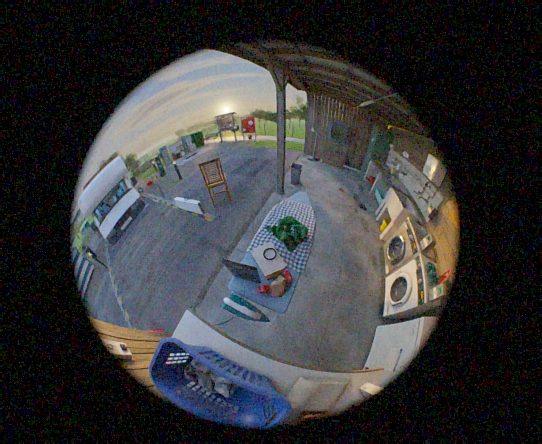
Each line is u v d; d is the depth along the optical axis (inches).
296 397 9.04
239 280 28.76
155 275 63.17
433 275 16.82
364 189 112.70
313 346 39.87
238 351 18.13
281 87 38.20
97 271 55.39
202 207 93.30
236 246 75.49
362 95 38.10
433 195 24.98
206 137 262.21
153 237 83.99
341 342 38.30
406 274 32.08
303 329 45.87
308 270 64.00
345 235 76.10
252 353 17.91
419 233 32.64
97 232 105.78
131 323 37.89
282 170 86.53
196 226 87.87
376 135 76.72
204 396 8.84
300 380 12.32
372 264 61.07
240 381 8.51
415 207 46.49
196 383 10.24
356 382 8.67
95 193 46.52
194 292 58.32
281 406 5.78
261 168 139.99
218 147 240.21
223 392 9.24
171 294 56.42
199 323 21.53
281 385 12.56
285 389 11.73
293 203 44.41
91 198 41.86
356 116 84.33
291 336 44.36
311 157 165.38
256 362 16.57
